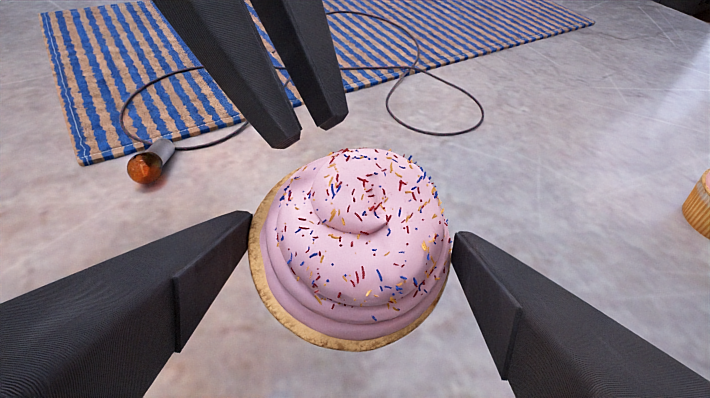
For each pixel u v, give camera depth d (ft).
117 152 1.063
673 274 0.934
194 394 0.687
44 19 1.537
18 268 0.827
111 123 1.143
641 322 0.843
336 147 1.162
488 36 1.712
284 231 0.346
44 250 0.860
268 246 0.373
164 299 0.236
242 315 0.791
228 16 0.317
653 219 1.053
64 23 1.527
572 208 1.059
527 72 1.549
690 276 0.934
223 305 0.803
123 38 1.480
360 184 0.348
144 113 1.185
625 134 1.310
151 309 0.222
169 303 0.244
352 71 1.434
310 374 0.723
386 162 0.361
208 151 1.111
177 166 1.063
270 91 0.333
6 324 0.174
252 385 0.704
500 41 1.687
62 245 0.872
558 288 0.280
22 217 0.915
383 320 0.354
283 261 0.358
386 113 1.296
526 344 0.240
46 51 1.407
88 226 0.911
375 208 0.349
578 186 1.120
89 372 0.172
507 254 0.350
